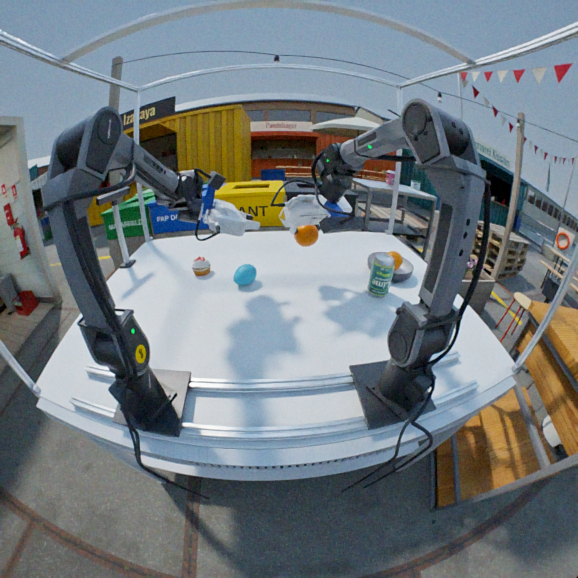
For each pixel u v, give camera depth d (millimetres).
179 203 463
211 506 676
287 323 555
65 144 126
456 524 418
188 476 806
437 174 186
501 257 1842
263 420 342
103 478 617
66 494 420
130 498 582
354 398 376
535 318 399
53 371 332
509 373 346
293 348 487
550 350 317
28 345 1247
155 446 273
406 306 268
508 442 428
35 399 827
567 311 354
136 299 623
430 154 178
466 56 253
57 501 360
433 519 494
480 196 170
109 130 152
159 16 194
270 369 438
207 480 807
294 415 352
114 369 255
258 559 439
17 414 637
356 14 242
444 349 279
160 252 922
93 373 361
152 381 300
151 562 315
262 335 519
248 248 934
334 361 455
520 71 975
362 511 651
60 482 457
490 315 1860
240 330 532
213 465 278
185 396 344
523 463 318
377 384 365
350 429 309
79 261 156
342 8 227
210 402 366
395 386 316
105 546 296
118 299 619
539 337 281
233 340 503
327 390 395
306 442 307
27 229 1354
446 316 272
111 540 334
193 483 775
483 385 344
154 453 261
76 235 147
